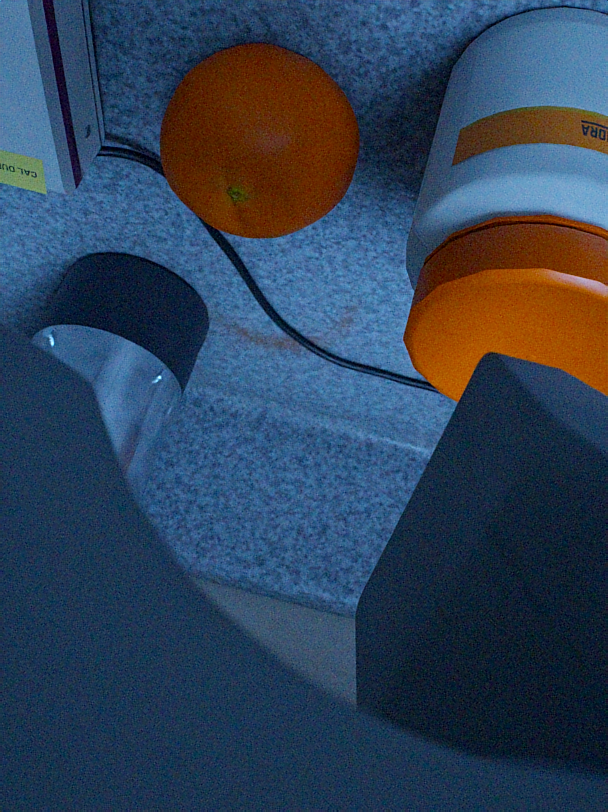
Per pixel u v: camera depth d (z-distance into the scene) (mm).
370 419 451
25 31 228
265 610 431
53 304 374
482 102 214
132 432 346
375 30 251
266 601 434
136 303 364
